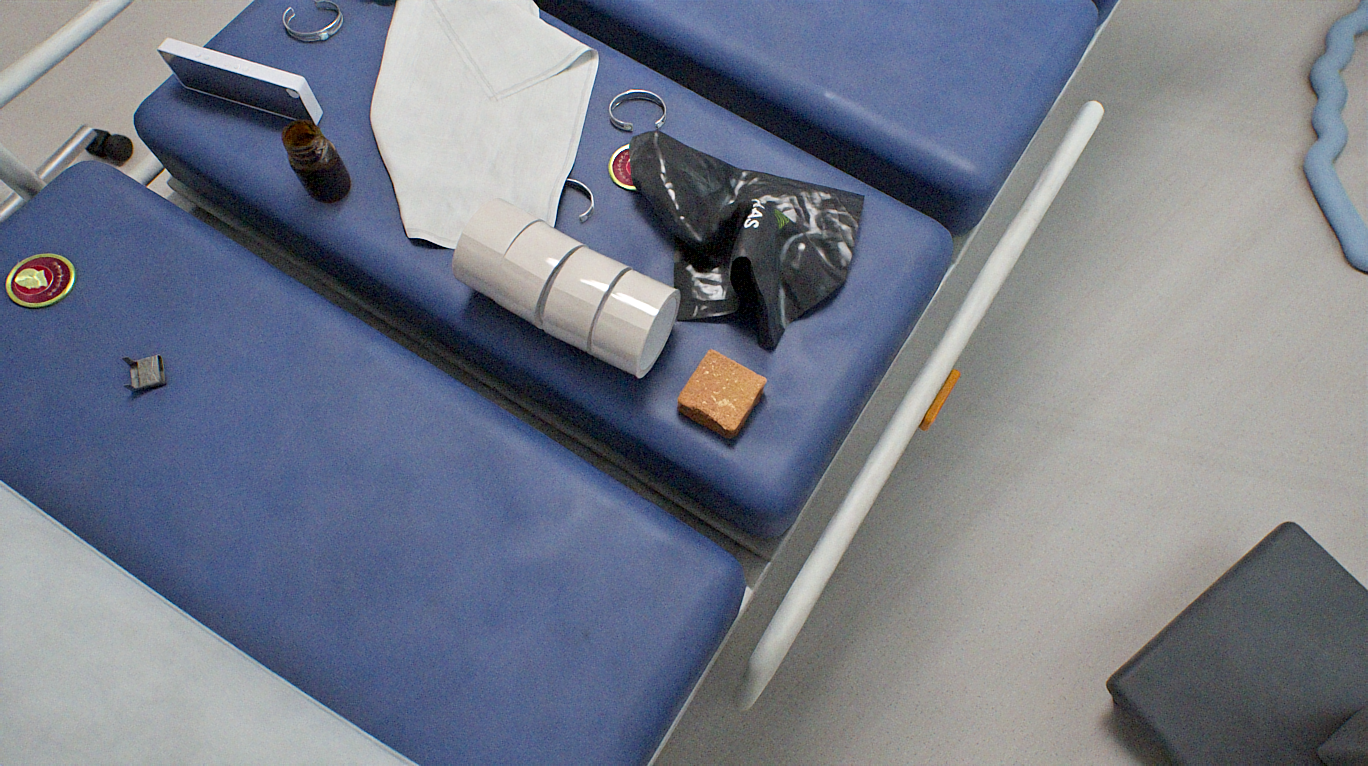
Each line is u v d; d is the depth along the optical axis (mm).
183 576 901
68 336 992
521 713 860
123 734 726
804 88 1138
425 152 1079
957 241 1208
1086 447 1689
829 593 1582
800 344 1005
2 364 979
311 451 950
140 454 946
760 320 982
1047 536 1627
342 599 896
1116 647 1560
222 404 967
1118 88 1993
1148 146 1938
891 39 1164
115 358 984
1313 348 1773
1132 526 1637
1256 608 1460
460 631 886
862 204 1061
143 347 989
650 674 875
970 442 1688
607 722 859
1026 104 1135
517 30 1148
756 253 932
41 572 787
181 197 1232
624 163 1084
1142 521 1641
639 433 978
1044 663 1547
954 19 1178
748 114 1202
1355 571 1617
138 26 1999
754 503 951
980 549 1616
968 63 1152
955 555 1611
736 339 1006
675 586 906
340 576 904
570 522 927
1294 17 2071
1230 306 1803
